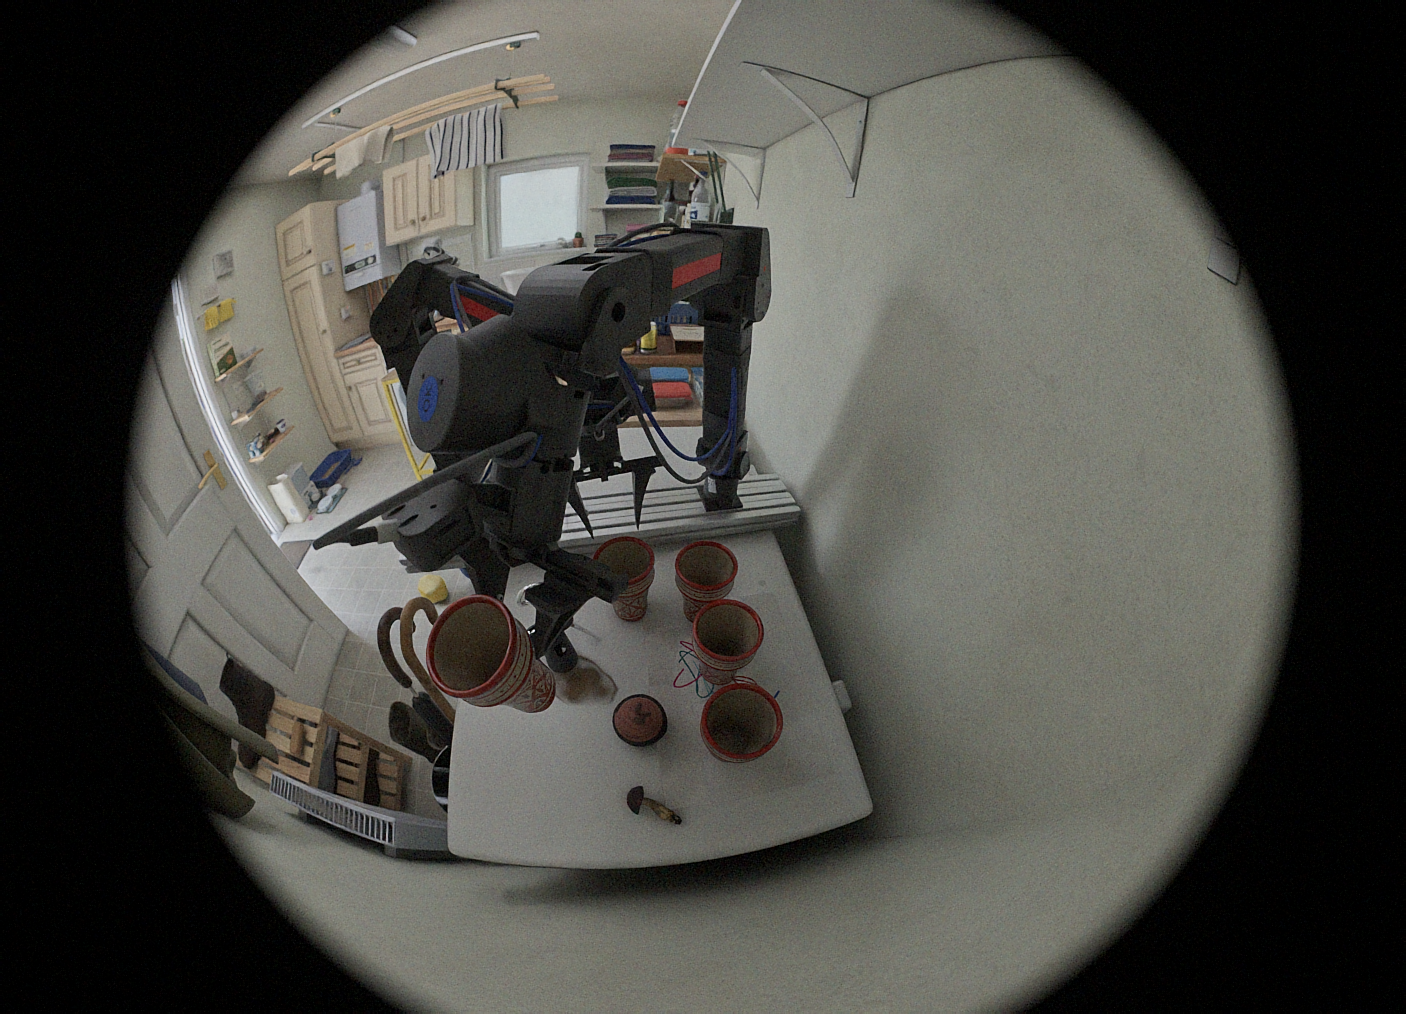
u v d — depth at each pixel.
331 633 0.987
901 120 0.237
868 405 0.466
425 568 0.145
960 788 0.272
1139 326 0.107
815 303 0.570
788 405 0.737
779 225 0.657
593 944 0.142
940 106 0.175
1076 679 0.174
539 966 0.091
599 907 0.251
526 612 0.499
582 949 0.130
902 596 0.416
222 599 0.415
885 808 0.395
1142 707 0.108
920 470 0.377
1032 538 0.233
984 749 0.255
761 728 0.351
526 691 0.237
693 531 0.642
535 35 0.436
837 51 0.163
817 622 0.654
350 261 1.310
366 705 0.908
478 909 0.174
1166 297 0.076
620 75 0.985
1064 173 0.105
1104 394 0.152
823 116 0.370
